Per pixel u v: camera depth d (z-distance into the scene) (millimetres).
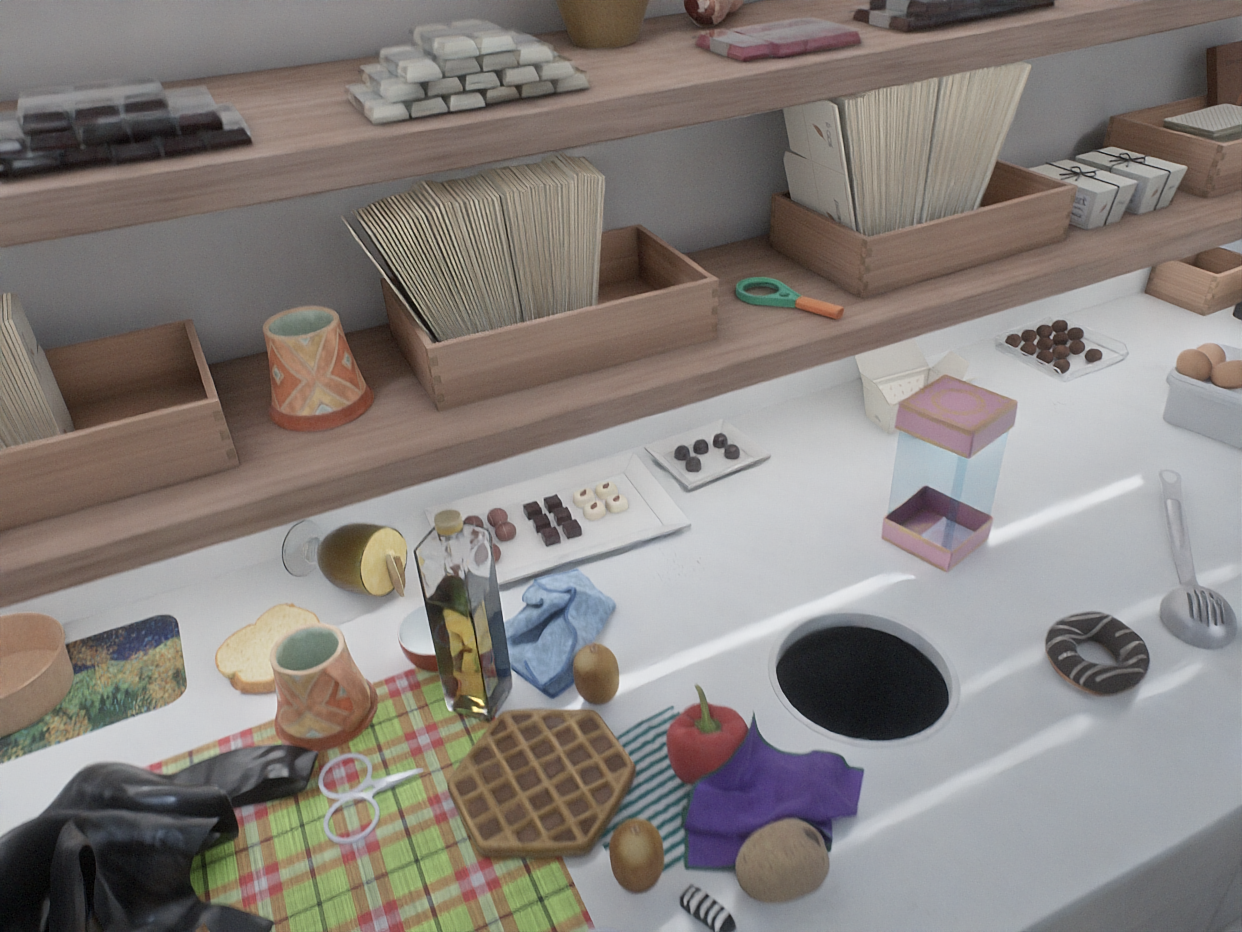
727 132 1320
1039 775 983
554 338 1060
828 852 921
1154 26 1135
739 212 1394
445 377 1027
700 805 941
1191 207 1429
